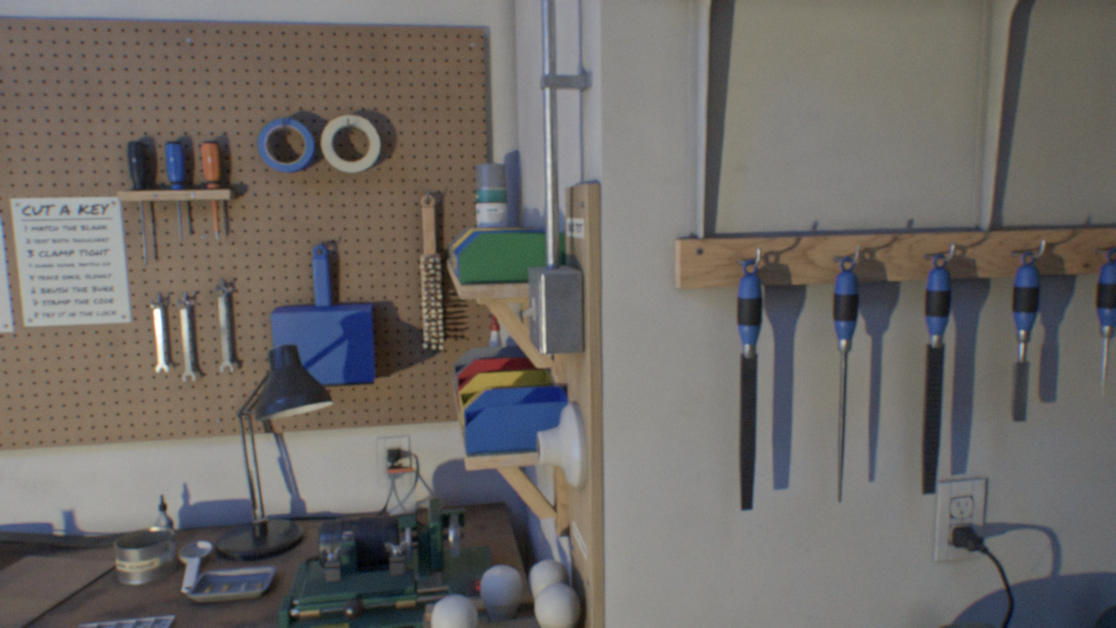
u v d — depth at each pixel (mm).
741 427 910
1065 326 1020
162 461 1616
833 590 1011
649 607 969
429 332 1638
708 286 909
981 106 957
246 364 1599
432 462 1715
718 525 971
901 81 936
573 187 968
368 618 1208
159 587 1381
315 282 1568
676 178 904
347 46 1553
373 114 1578
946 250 956
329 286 1578
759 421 962
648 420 937
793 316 952
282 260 1584
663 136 895
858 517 1004
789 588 1000
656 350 927
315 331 1553
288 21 1549
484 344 1679
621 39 872
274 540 1526
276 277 1587
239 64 1523
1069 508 1059
